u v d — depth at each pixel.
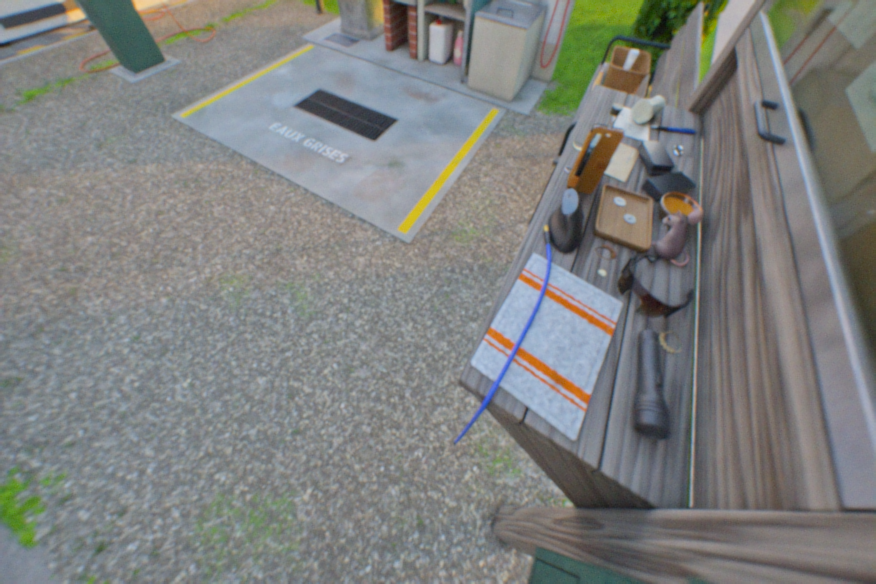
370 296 1.621
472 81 2.829
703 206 0.689
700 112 0.931
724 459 0.373
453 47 3.252
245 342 1.464
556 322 0.526
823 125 0.445
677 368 0.491
